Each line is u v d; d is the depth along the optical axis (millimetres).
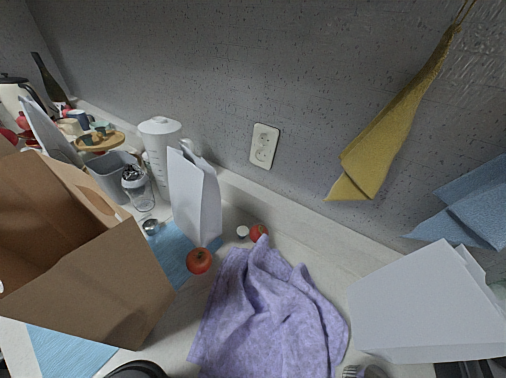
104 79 722
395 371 291
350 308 362
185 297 347
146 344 282
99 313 172
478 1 181
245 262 378
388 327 261
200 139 580
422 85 207
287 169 454
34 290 111
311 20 271
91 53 673
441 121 249
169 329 303
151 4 412
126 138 769
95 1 510
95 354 261
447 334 191
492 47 191
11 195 217
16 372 235
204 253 371
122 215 183
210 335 300
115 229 150
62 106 870
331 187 411
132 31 492
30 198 238
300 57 308
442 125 251
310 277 409
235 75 394
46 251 279
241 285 325
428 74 202
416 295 240
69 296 135
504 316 164
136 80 604
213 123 511
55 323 133
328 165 387
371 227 405
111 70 657
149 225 433
